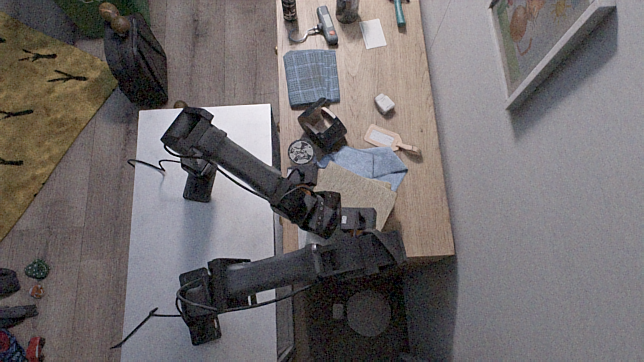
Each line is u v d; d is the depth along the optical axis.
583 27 0.585
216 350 1.134
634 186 0.533
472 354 1.142
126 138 2.205
